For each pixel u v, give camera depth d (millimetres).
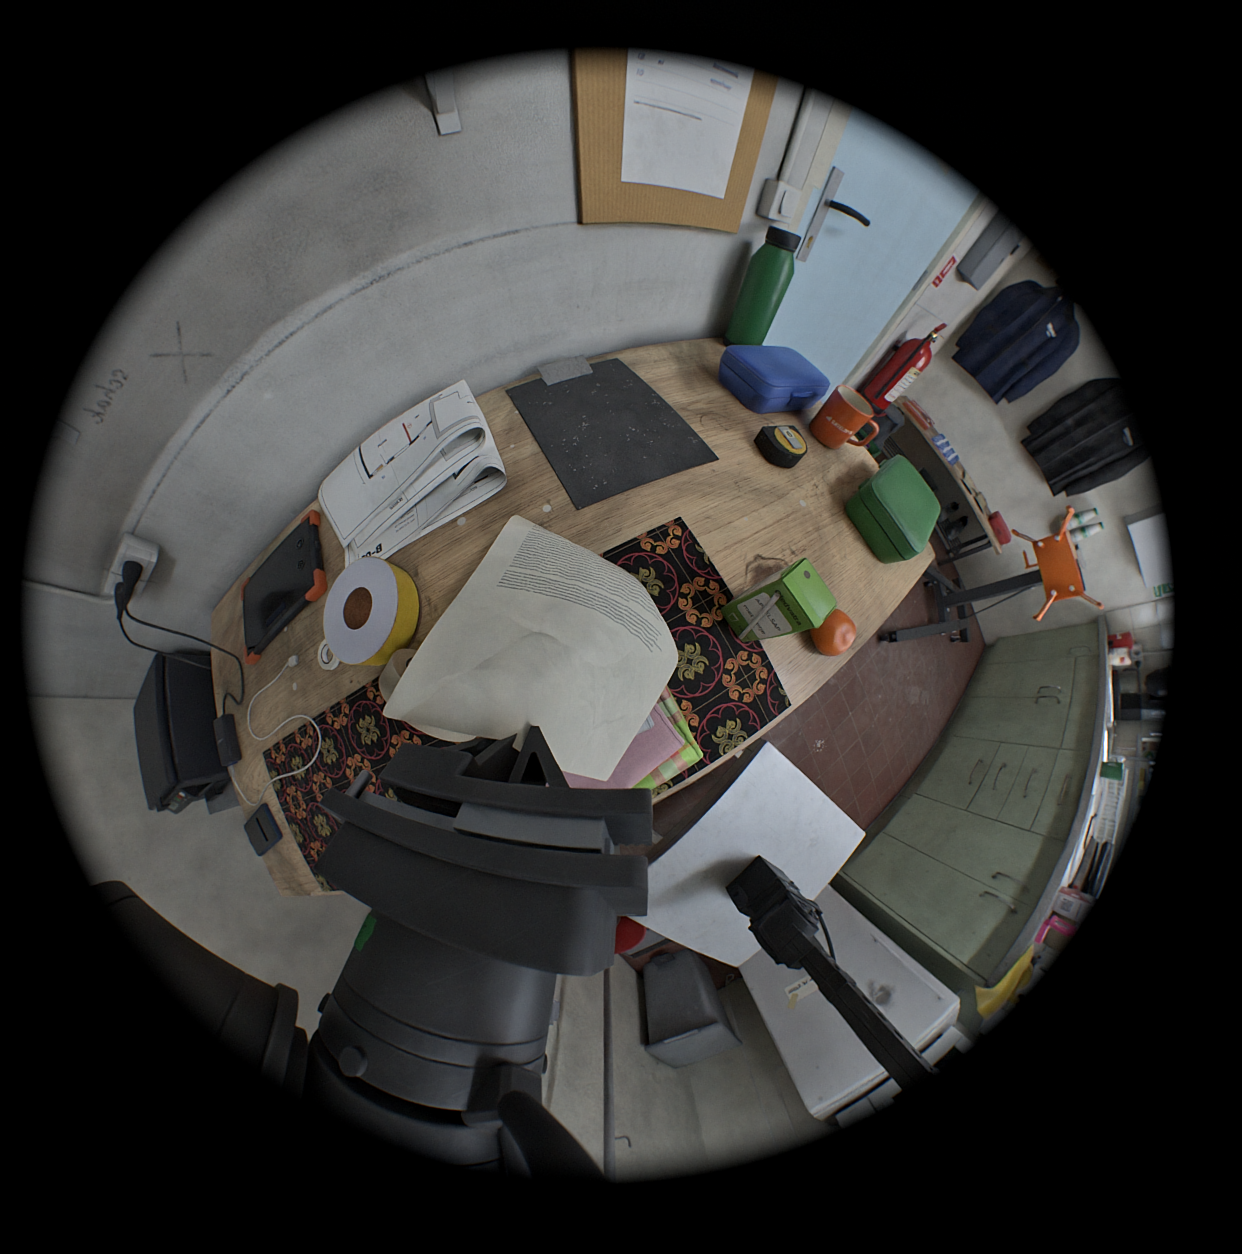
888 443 1151
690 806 907
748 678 275
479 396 377
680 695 274
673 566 302
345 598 256
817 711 967
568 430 347
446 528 320
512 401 367
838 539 313
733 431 351
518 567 213
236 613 304
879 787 863
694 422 354
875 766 890
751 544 310
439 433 262
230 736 237
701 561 303
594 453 336
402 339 228
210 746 261
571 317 313
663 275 270
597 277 253
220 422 133
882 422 923
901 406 866
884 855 596
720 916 324
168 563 171
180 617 244
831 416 300
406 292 171
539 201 120
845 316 401
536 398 365
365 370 235
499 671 128
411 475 284
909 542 241
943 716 908
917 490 253
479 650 138
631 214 155
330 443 293
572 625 177
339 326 159
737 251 226
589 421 350
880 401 720
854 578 300
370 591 256
